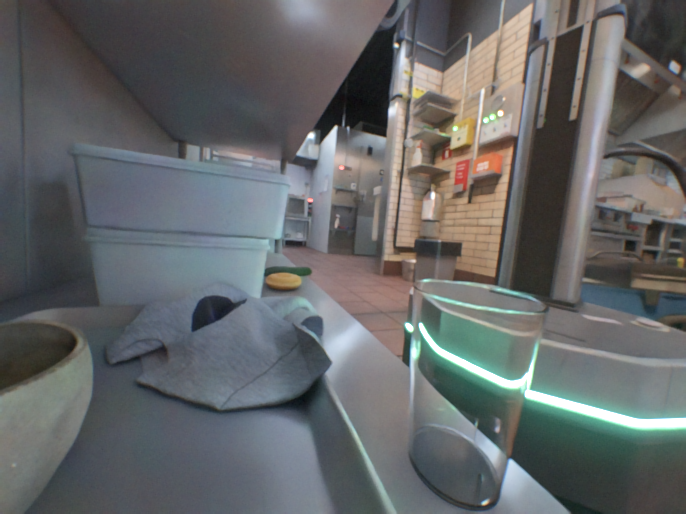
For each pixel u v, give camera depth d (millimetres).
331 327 438
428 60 2344
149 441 162
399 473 177
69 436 121
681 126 2765
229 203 518
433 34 2332
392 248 2433
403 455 192
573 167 538
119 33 602
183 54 659
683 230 3091
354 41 566
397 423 224
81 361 126
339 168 4275
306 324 406
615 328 434
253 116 997
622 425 315
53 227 576
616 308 1071
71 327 145
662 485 324
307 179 5880
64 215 608
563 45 555
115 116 806
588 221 537
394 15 642
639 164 3112
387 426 220
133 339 256
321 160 5020
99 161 438
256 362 248
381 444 200
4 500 98
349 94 5920
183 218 496
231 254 472
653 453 316
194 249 448
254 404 199
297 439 173
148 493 132
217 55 652
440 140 2303
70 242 633
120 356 245
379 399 255
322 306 557
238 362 245
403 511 152
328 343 374
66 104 596
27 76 492
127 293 424
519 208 619
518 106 1675
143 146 1019
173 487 135
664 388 309
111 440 161
